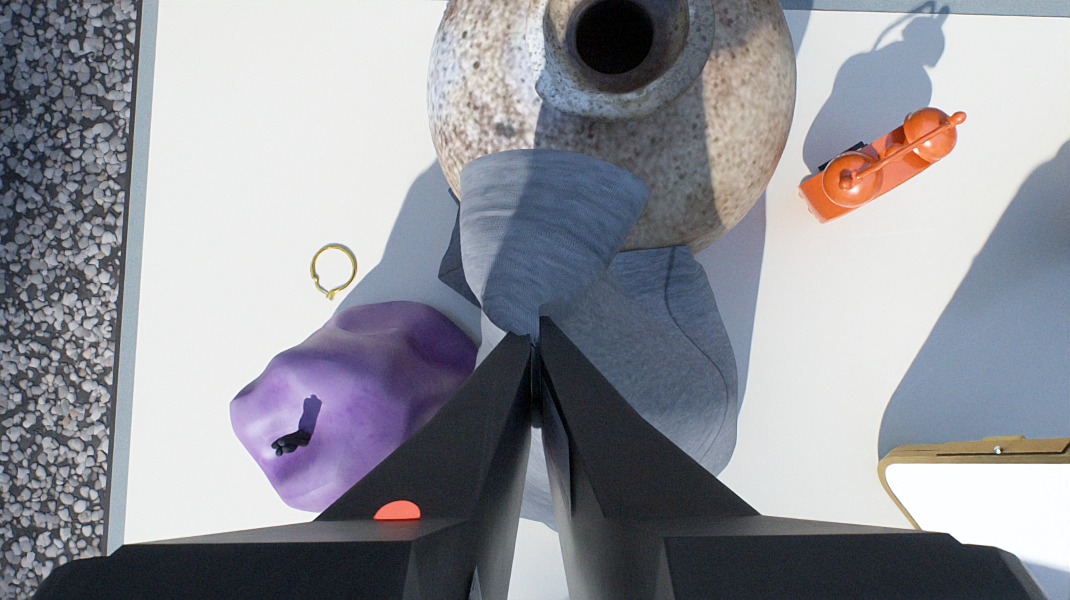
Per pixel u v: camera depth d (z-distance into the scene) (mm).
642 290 264
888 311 348
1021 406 343
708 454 279
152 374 379
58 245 1140
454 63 255
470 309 365
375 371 263
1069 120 342
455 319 366
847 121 351
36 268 1142
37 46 1147
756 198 271
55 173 1141
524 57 238
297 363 258
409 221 368
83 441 1133
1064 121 343
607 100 215
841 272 350
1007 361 344
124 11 1135
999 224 345
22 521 1140
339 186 372
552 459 106
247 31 377
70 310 1137
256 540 53
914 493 327
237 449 374
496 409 93
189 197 378
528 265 125
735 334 354
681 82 210
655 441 86
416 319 337
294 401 258
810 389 351
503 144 248
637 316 230
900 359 348
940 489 309
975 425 344
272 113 375
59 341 1138
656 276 266
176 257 378
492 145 250
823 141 352
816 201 314
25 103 1147
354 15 372
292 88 374
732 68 237
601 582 77
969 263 346
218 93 378
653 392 186
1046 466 251
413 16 369
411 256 368
